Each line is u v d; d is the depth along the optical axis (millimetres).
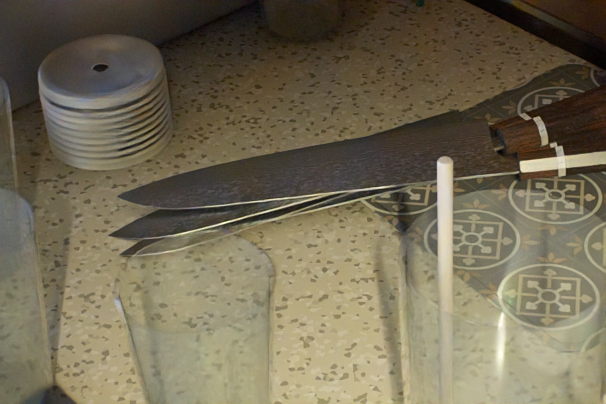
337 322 810
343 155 901
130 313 823
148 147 940
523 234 863
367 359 786
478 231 867
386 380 773
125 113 915
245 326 811
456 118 923
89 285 844
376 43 1045
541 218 875
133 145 931
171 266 855
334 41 1049
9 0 947
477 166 882
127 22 1020
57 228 888
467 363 781
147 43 954
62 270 856
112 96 906
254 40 1055
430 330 802
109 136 921
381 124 963
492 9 1106
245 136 958
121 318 820
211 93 1001
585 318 803
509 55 1025
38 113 989
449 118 924
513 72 1007
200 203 885
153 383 778
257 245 867
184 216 884
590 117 897
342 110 978
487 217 878
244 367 785
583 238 858
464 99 983
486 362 781
